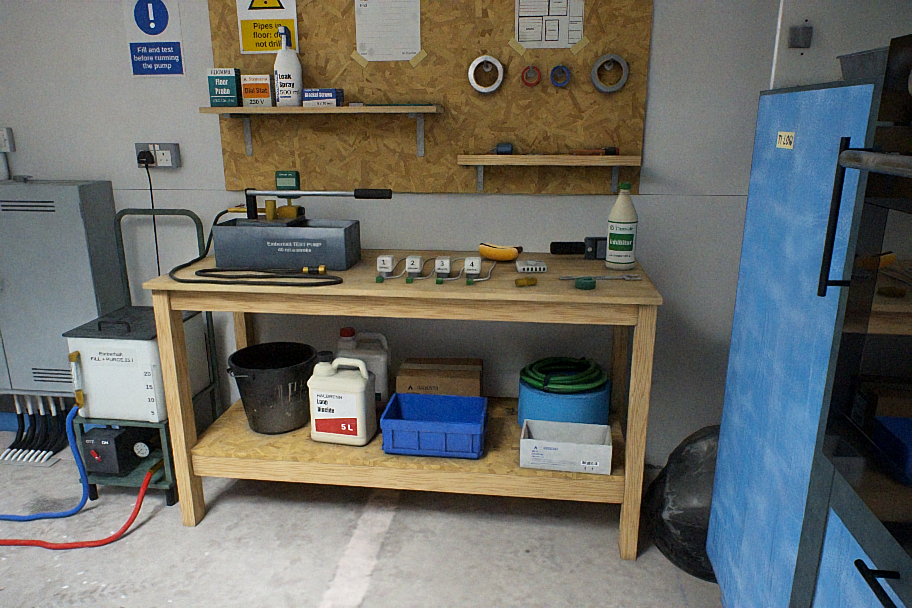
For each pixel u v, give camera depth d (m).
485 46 2.116
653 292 1.760
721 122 2.107
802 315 1.161
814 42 1.379
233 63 2.230
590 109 2.128
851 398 0.923
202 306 1.917
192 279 1.870
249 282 1.847
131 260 2.497
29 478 2.408
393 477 2.005
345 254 2.005
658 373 2.360
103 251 2.386
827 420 0.996
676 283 2.264
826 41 1.376
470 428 1.966
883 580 0.868
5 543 2.020
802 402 1.148
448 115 2.189
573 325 2.351
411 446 2.016
